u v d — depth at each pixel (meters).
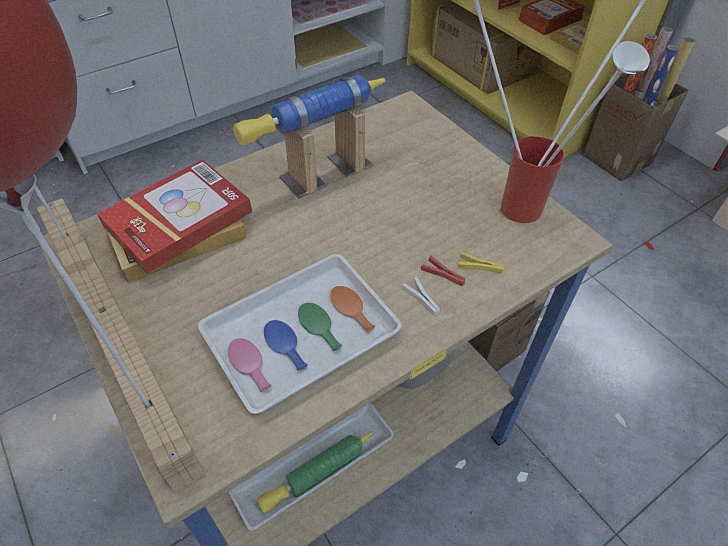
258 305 0.877
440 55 2.687
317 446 1.305
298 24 2.472
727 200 2.064
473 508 1.470
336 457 1.239
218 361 0.791
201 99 2.353
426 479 1.517
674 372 1.732
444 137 1.159
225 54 2.286
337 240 0.974
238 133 0.902
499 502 1.480
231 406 0.775
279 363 0.816
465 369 1.440
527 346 1.787
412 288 0.896
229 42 2.262
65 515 1.449
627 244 2.070
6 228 2.090
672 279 1.967
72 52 1.954
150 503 1.470
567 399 1.671
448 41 2.600
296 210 1.019
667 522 1.453
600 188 2.262
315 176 1.026
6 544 1.404
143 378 0.715
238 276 0.921
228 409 0.772
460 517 1.456
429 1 2.642
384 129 1.174
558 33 2.142
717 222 2.133
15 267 1.971
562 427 1.615
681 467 1.545
